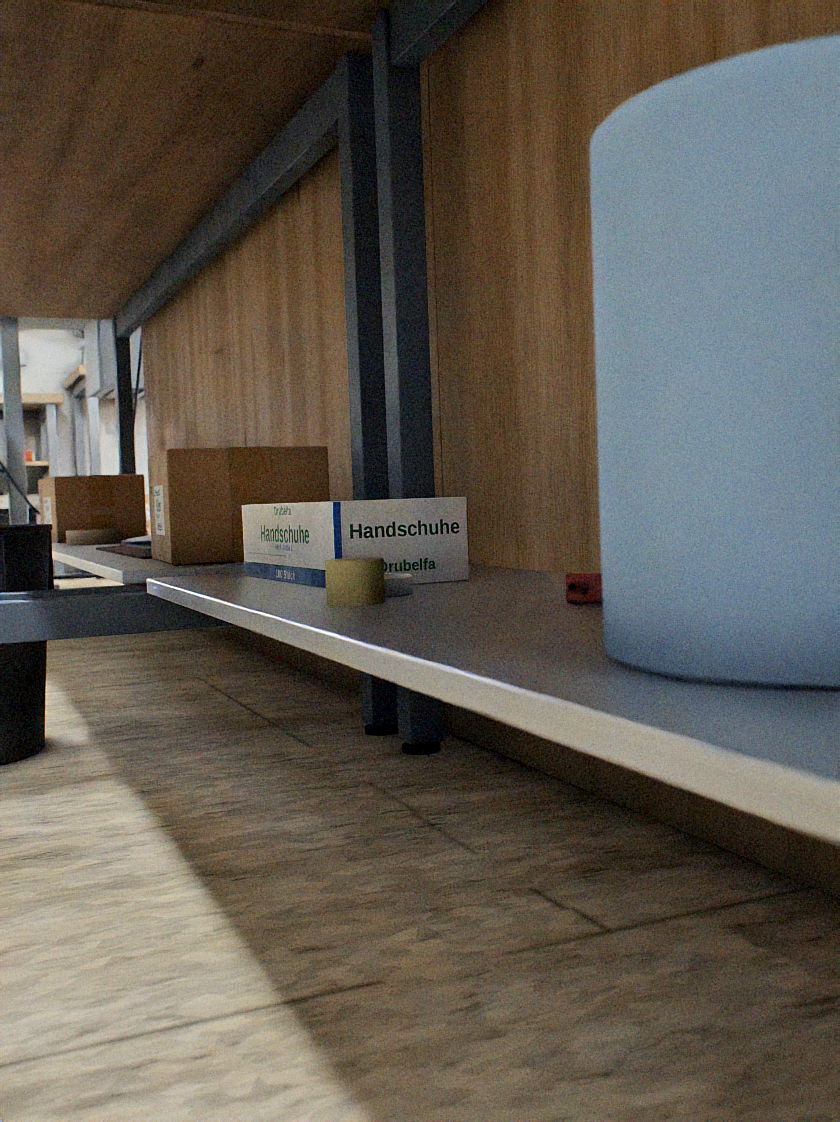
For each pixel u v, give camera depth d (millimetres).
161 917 780
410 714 1239
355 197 1321
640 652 427
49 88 1395
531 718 394
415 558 910
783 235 373
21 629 1078
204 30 1242
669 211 400
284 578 989
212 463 1348
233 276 2177
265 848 928
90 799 1106
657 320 408
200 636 2464
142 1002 648
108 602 1110
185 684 1803
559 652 490
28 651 1295
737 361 384
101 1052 590
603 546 463
